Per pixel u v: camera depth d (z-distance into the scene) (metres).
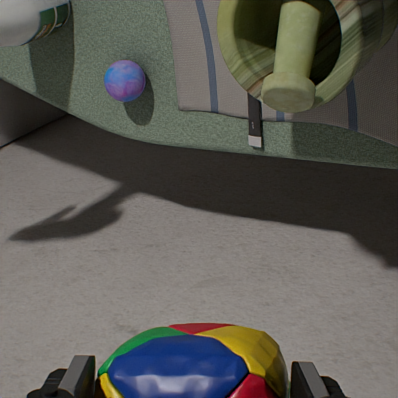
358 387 0.538
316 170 0.906
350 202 0.814
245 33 0.500
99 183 0.958
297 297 0.656
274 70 0.466
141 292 0.698
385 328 0.598
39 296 0.716
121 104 0.695
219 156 0.990
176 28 0.625
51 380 0.239
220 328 0.265
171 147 1.045
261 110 0.614
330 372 0.557
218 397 0.230
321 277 0.681
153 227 0.821
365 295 0.645
